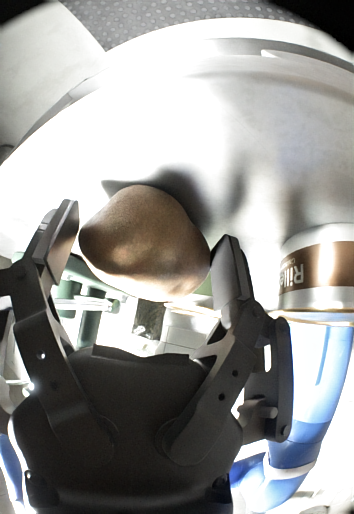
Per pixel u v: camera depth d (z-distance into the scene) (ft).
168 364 0.177
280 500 0.257
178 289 0.338
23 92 1.375
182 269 0.299
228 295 0.266
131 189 0.236
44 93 1.553
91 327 1.332
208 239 0.400
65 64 1.085
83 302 0.771
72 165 0.226
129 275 0.252
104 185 0.274
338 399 0.368
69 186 0.283
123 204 0.225
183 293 0.351
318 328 0.492
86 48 0.879
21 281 0.166
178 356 0.184
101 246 0.235
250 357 0.179
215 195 0.248
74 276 0.864
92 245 0.241
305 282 0.231
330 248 0.194
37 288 0.169
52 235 0.206
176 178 0.232
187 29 0.618
